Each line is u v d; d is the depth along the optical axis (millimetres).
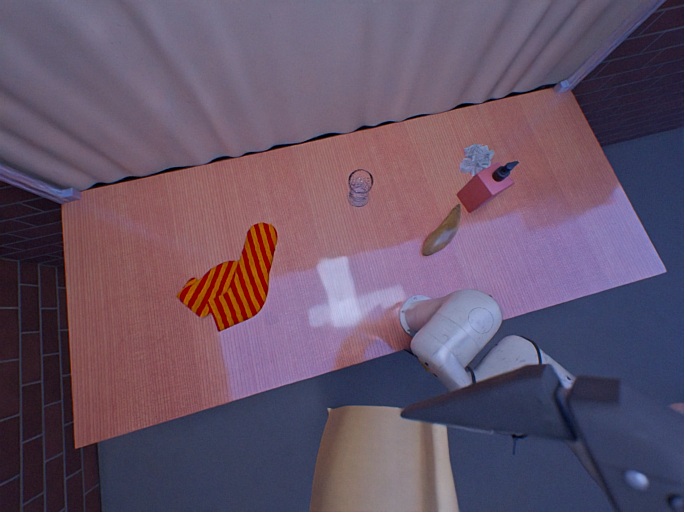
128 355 670
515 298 732
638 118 1421
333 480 283
